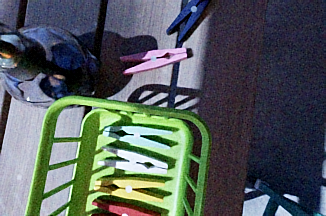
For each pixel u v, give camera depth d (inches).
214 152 8.98
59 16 9.79
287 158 36.16
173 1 9.51
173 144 9.00
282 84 36.99
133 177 8.87
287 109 36.67
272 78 37.16
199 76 9.23
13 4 9.95
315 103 36.46
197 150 9.03
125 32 9.56
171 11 9.49
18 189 9.39
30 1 9.92
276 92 36.96
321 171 35.72
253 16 9.25
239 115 9.02
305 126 36.32
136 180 8.55
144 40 9.48
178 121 8.43
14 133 9.56
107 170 9.10
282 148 36.31
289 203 25.06
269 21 37.83
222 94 9.12
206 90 9.17
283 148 36.30
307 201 35.55
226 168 8.91
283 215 35.63
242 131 8.97
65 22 9.76
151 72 9.37
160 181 8.64
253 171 36.35
